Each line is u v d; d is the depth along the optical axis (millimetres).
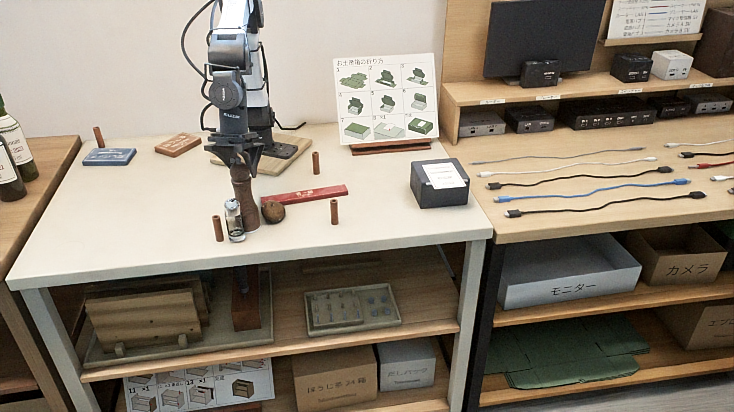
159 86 1585
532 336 1870
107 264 1144
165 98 1607
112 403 1783
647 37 1670
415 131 1575
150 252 1177
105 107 1592
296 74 1633
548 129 1708
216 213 1301
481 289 1423
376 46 1627
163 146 1553
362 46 1620
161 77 1571
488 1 1565
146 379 1585
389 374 1650
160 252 1177
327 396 1605
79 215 1296
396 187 1398
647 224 1328
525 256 1698
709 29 1694
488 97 1583
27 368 1349
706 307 1720
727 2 1695
